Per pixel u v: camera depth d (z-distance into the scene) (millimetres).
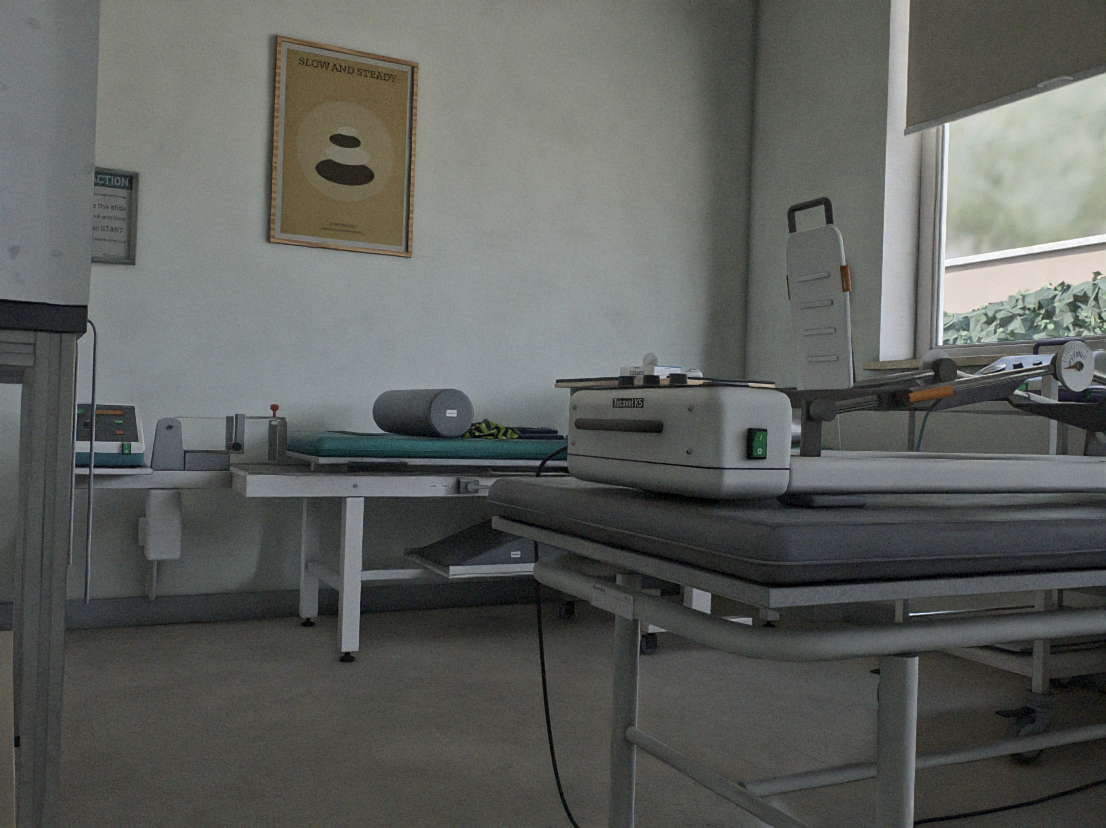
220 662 2769
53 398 1058
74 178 1033
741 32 4239
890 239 3582
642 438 1125
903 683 1005
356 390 3516
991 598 3107
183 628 3180
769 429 1042
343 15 3484
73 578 3123
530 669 2807
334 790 1860
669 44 4080
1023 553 1015
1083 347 1326
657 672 2822
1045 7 3063
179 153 3249
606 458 1196
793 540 890
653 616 1101
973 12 3307
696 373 3097
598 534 1157
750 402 1032
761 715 2436
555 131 3853
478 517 3726
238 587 3345
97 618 3143
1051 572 1060
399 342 3584
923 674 2903
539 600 1528
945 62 3406
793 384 3977
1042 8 3072
